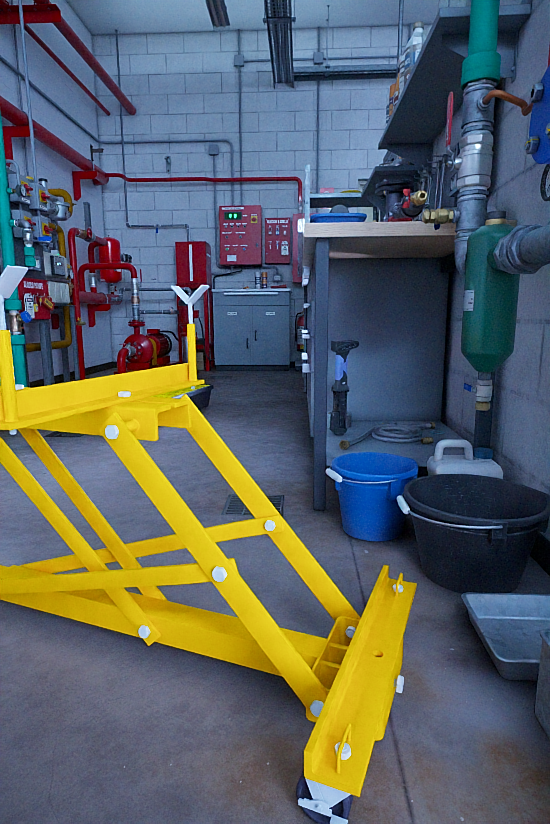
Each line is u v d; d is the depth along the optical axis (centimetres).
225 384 473.0
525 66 141.9
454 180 192.0
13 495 183.3
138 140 581.5
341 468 156.2
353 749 63.4
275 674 86.1
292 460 225.4
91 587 92.3
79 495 103.8
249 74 563.5
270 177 569.0
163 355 601.0
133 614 94.5
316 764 61.1
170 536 101.8
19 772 72.2
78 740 77.5
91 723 80.7
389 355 213.4
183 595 117.3
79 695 86.7
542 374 130.8
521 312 143.4
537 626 104.6
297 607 112.2
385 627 87.9
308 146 574.0
